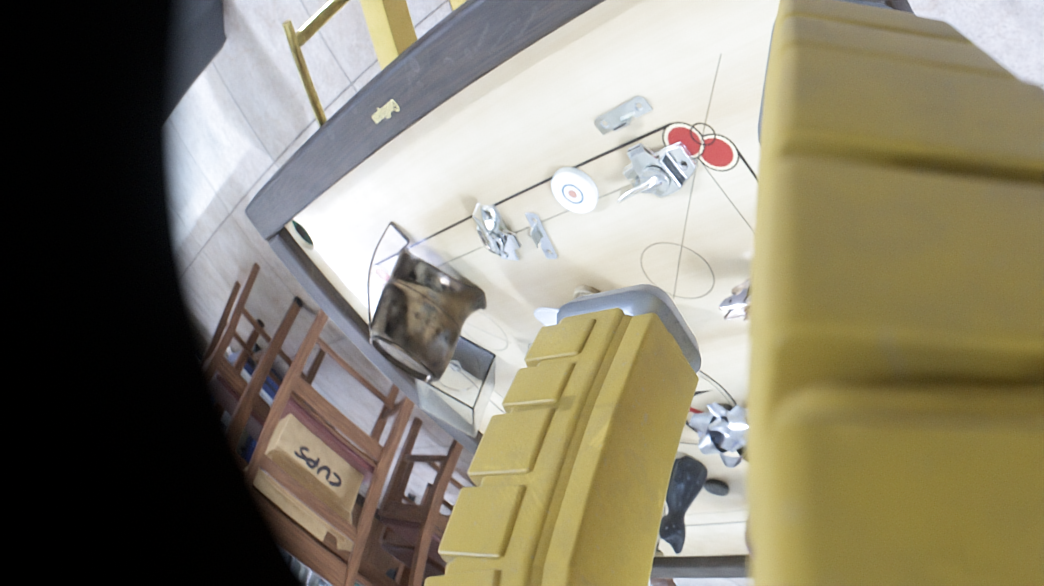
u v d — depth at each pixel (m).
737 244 0.561
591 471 0.071
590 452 0.074
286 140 1.270
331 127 0.458
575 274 0.580
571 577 0.058
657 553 0.953
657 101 0.485
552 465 0.071
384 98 0.446
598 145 0.503
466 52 0.431
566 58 0.461
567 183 0.512
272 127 1.244
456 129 0.489
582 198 0.521
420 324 0.506
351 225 0.548
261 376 1.346
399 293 0.504
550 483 0.069
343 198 0.528
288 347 1.820
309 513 1.087
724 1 0.446
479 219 0.520
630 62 0.466
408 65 0.432
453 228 0.549
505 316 0.616
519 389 0.084
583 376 0.085
